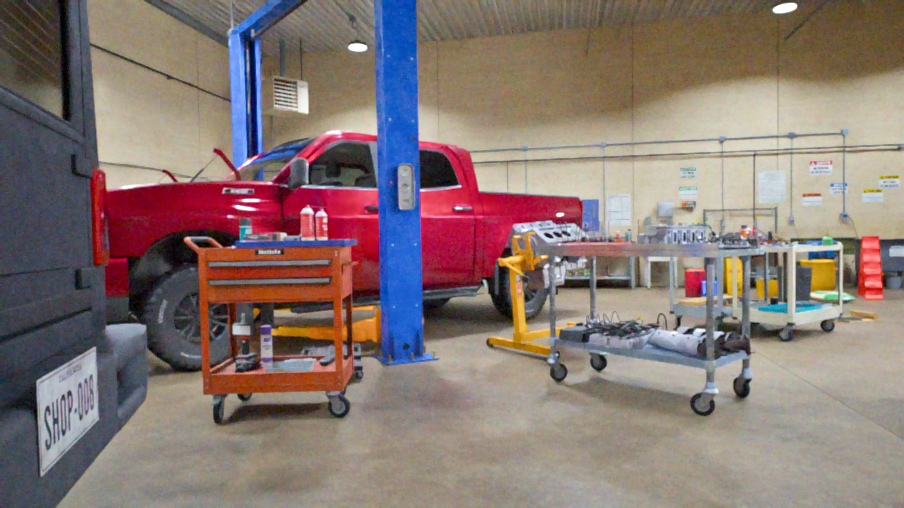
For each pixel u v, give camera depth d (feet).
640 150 36.516
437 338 18.513
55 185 4.391
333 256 10.119
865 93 33.794
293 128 41.368
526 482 7.452
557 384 12.417
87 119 5.310
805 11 34.282
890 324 19.690
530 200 22.383
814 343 16.529
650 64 36.196
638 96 36.417
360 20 35.008
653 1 33.260
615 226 37.009
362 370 14.105
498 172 38.436
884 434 8.985
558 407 10.729
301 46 39.387
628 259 36.622
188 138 33.880
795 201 34.784
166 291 13.753
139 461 8.418
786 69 34.611
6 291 3.585
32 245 3.942
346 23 35.410
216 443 9.120
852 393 11.311
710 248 9.695
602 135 36.962
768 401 10.872
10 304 3.634
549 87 37.536
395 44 15.061
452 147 20.551
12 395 3.114
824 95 34.243
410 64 15.248
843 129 33.958
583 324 12.649
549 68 37.490
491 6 33.558
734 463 7.950
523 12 34.170
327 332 16.243
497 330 19.918
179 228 13.845
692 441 8.830
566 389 11.994
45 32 4.463
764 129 34.986
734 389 11.297
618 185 36.875
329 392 10.266
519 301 15.668
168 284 13.793
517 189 38.217
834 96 34.135
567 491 7.166
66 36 4.884
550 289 12.578
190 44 34.153
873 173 33.866
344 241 10.105
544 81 37.587
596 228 37.183
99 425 3.897
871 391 11.430
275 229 15.471
